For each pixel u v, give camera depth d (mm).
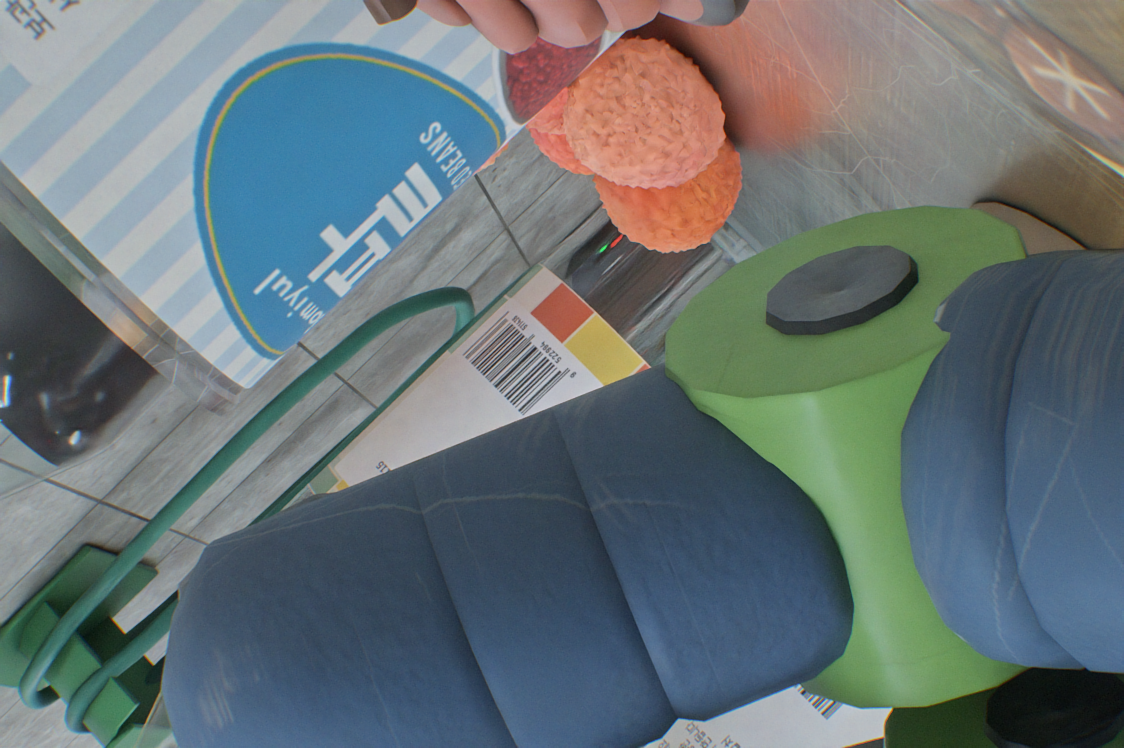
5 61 314
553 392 616
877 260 88
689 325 90
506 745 86
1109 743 86
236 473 2009
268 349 354
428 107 338
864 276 87
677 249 539
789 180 523
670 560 83
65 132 315
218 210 326
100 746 2371
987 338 80
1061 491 77
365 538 85
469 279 2092
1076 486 76
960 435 79
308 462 2152
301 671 84
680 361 87
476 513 85
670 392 86
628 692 85
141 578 2003
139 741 1899
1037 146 341
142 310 328
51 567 1823
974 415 79
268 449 2026
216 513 2055
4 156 314
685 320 90
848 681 88
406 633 84
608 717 85
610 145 493
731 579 84
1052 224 369
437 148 345
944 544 80
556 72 355
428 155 345
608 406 87
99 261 322
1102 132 165
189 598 88
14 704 2027
